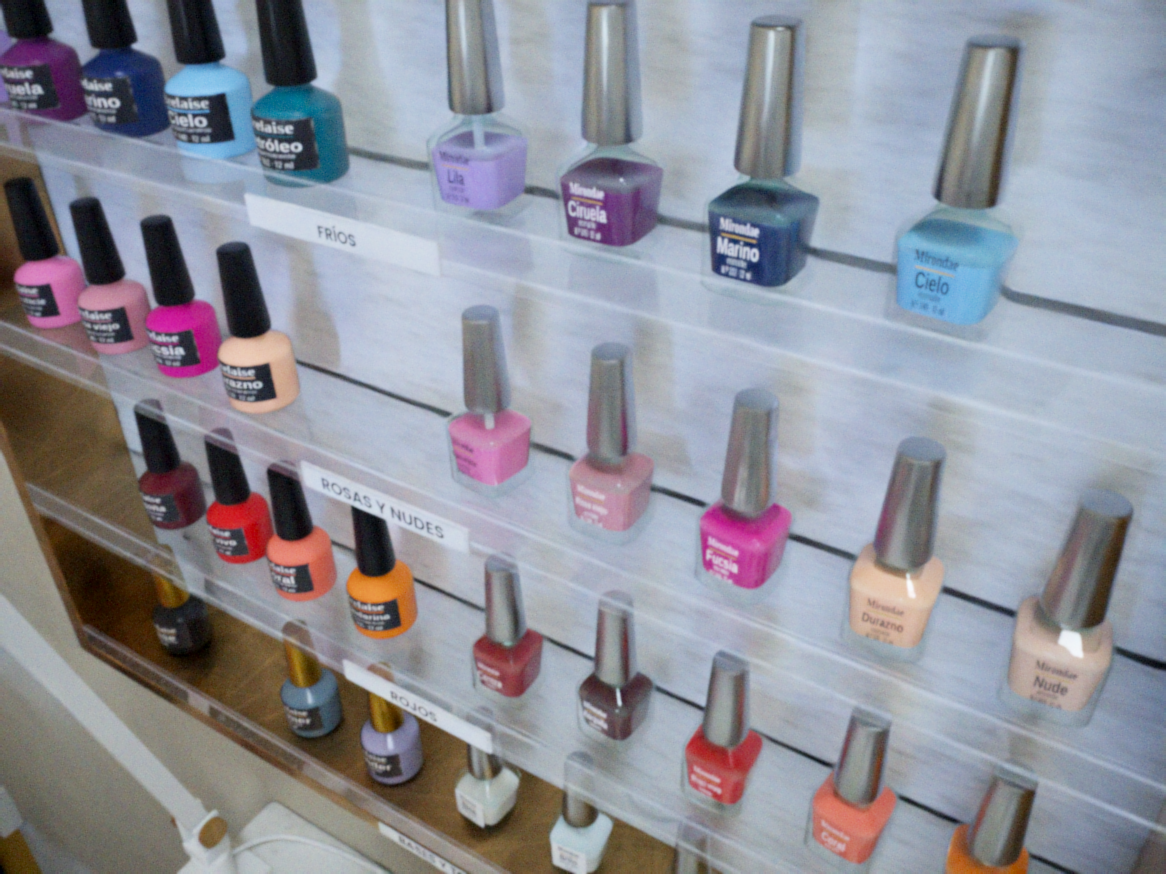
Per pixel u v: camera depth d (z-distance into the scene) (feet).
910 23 0.953
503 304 1.407
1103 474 1.065
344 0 1.299
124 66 1.406
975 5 0.916
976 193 0.870
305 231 1.195
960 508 1.177
